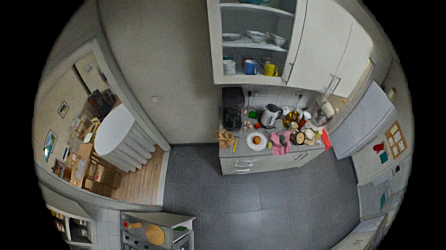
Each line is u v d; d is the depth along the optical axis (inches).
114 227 18.33
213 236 47.33
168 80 37.72
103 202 18.60
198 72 36.35
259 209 55.36
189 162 73.78
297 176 64.18
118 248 13.94
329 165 64.72
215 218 53.71
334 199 48.88
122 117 60.36
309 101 46.16
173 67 33.56
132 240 18.91
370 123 30.64
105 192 55.24
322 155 70.34
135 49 24.43
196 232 48.55
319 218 44.45
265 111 39.07
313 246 33.11
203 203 58.86
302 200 54.56
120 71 29.37
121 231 19.90
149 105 47.15
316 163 67.43
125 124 56.28
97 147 46.83
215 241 45.47
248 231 48.28
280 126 43.82
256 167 53.88
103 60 19.47
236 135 42.17
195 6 17.32
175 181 66.34
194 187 64.39
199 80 39.18
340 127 61.89
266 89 42.47
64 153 40.16
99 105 100.21
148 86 38.46
